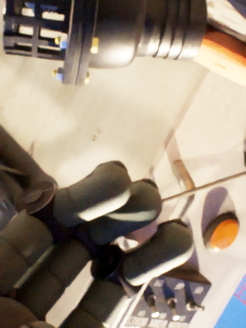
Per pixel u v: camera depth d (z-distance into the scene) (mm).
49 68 1046
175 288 823
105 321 157
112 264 161
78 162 868
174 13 376
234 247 925
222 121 770
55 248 155
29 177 979
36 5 349
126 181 143
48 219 144
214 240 857
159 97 758
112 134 819
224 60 514
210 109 746
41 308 150
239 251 938
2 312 86
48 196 144
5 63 1223
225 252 916
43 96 1031
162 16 374
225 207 862
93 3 336
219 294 963
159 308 822
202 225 849
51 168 928
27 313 90
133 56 383
